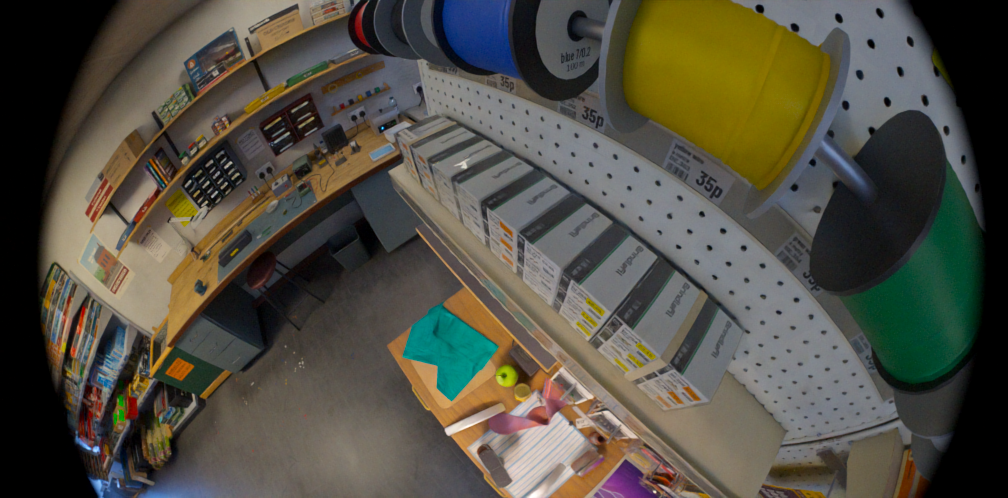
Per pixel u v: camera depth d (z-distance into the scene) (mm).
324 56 1188
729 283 206
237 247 1112
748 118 57
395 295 1949
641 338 205
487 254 358
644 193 238
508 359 902
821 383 133
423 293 1960
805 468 157
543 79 126
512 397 827
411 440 1371
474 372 871
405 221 1998
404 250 2188
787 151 52
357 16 211
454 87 364
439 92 405
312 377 1546
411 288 1984
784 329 166
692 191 190
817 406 140
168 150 628
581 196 315
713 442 207
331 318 1825
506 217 281
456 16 114
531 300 320
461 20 114
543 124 286
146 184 553
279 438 1232
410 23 145
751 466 177
